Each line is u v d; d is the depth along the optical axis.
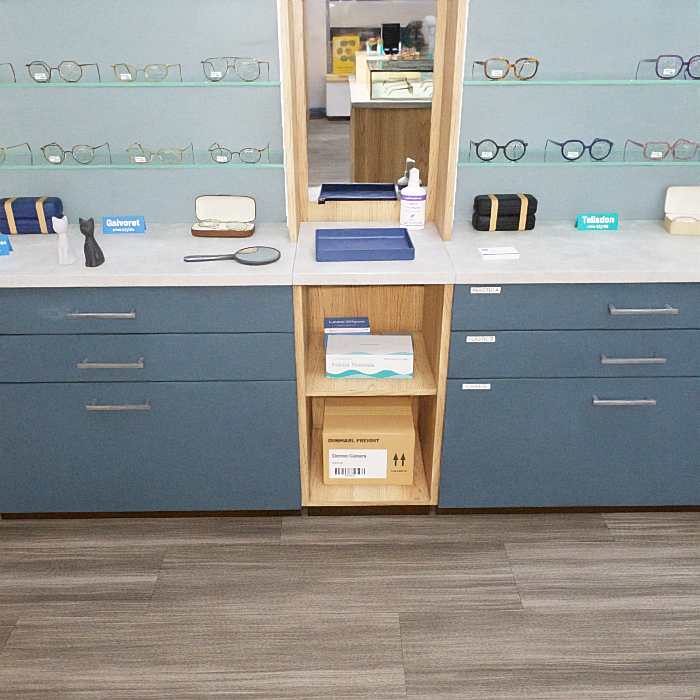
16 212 1.838
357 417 2.027
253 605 1.765
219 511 2.049
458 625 1.708
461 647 1.651
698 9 1.726
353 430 1.968
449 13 1.679
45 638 1.677
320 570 1.871
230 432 1.838
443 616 1.733
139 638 1.677
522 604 1.766
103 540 1.975
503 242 1.802
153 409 1.802
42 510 1.951
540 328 1.709
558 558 1.908
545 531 2.003
